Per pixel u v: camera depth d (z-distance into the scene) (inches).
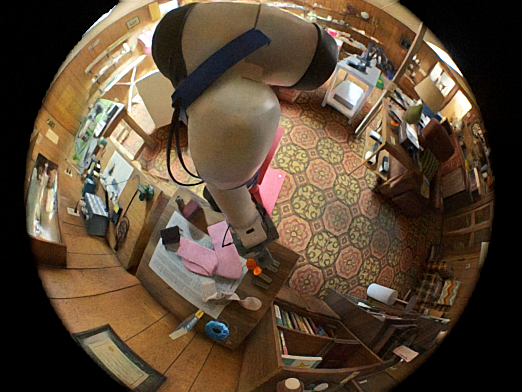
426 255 42.47
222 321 18.58
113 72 41.44
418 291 31.93
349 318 25.59
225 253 21.46
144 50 47.78
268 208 53.16
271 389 5.51
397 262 44.57
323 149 60.06
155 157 61.25
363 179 56.07
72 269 6.34
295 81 5.14
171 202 24.42
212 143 4.67
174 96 3.68
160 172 58.82
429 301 20.41
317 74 4.46
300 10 59.63
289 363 10.23
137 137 66.33
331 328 24.44
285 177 56.73
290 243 50.11
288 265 21.36
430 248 43.15
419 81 49.34
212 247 22.29
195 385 5.24
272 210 53.43
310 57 3.78
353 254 47.79
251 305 19.43
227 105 3.87
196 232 22.96
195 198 24.55
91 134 31.30
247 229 14.58
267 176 56.44
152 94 45.81
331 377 5.52
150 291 19.55
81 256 10.60
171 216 23.72
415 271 41.16
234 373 10.80
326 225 51.41
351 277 45.21
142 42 39.62
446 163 41.96
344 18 47.09
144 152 62.64
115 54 30.39
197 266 21.16
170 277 20.67
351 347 13.74
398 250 46.19
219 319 18.69
